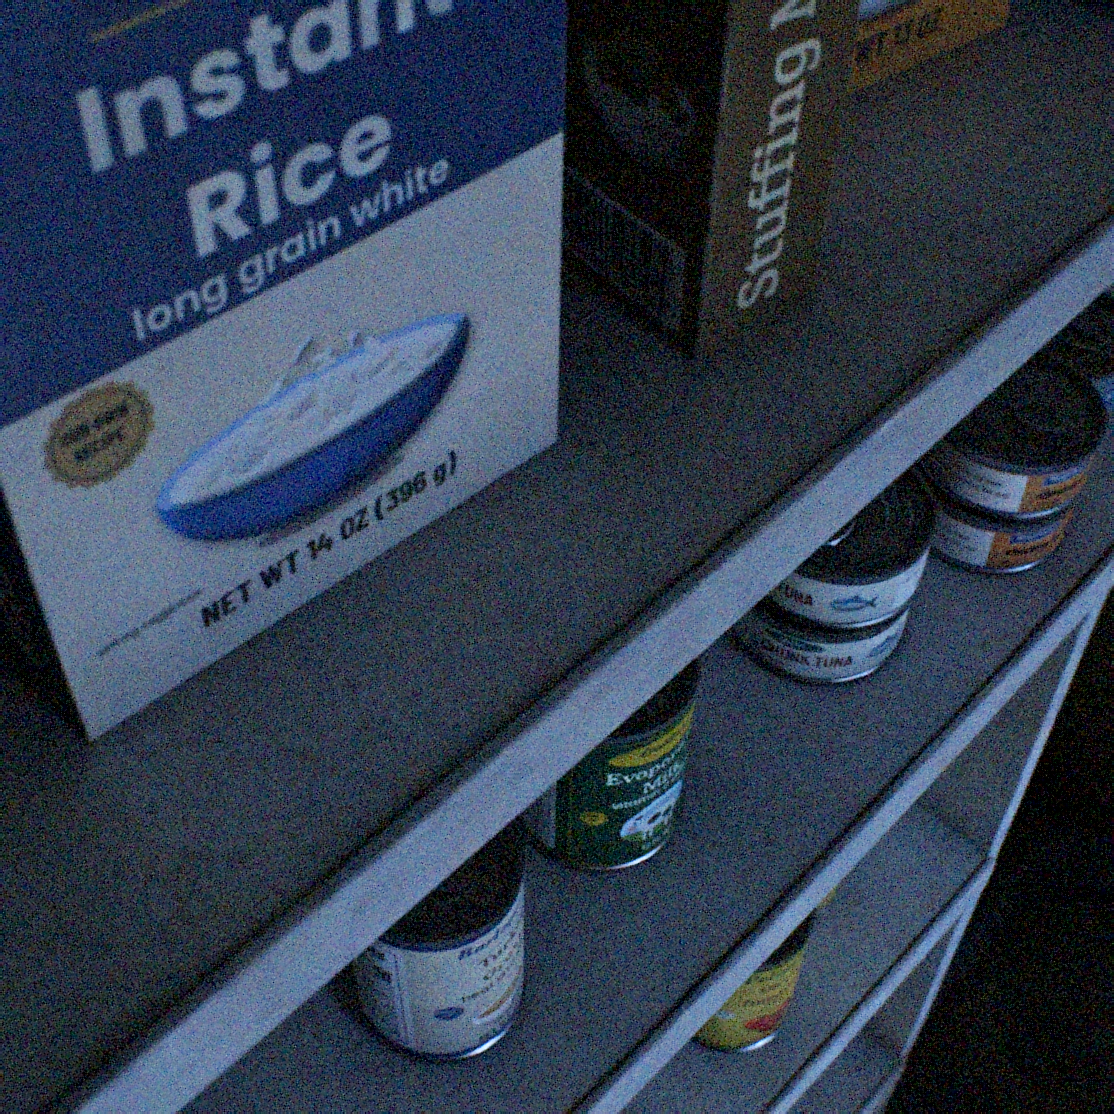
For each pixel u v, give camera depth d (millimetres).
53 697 380
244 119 299
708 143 413
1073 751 1917
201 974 339
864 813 711
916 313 485
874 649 745
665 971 658
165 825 363
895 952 1007
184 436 338
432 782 373
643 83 421
